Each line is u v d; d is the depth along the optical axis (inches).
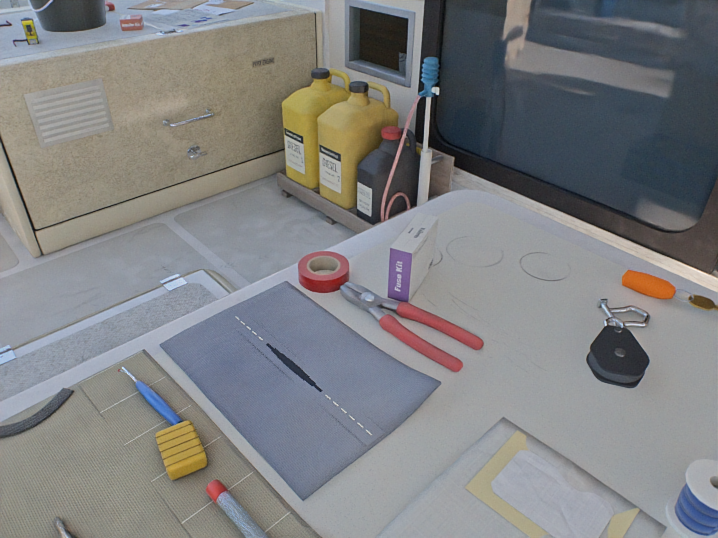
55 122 71.81
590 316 24.64
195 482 17.66
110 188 80.85
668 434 19.43
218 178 92.56
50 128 71.73
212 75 83.69
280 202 91.78
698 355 22.65
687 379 21.56
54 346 38.20
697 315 24.72
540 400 20.70
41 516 16.71
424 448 18.95
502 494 17.44
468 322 24.28
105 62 72.75
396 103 88.37
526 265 27.82
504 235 30.11
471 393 20.97
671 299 25.65
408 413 19.88
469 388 21.17
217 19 84.91
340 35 92.01
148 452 18.56
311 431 19.38
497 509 17.06
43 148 72.32
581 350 22.88
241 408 20.19
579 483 17.74
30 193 73.70
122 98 76.30
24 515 16.71
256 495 17.31
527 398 20.77
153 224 85.92
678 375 21.74
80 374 21.67
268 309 24.76
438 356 21.97
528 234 30.21
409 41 81.20
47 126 71.32
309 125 82.16
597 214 67.65
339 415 19.89
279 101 93.87
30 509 16.87
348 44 91.08
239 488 17.50
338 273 25.95
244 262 77.68
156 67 77.53
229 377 21.40
